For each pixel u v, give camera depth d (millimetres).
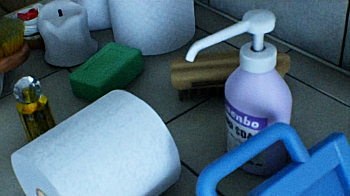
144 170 435
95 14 766
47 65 723
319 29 634
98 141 423
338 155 441
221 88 635
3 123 630
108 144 423
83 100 648
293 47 682
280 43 699
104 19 774
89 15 768
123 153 425
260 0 696
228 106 486
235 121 484
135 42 704
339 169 447
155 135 442
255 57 443
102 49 674
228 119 499
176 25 694
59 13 690
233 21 759
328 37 628
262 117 459
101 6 759
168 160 451
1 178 554
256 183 507
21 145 593
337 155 440
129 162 426
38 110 550
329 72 635
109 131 430
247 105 461
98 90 617
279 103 455
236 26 421
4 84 697
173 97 632
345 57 621
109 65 645
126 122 438
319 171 430
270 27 425
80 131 431
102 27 781
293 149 421
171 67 614
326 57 647
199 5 810
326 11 611
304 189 422
